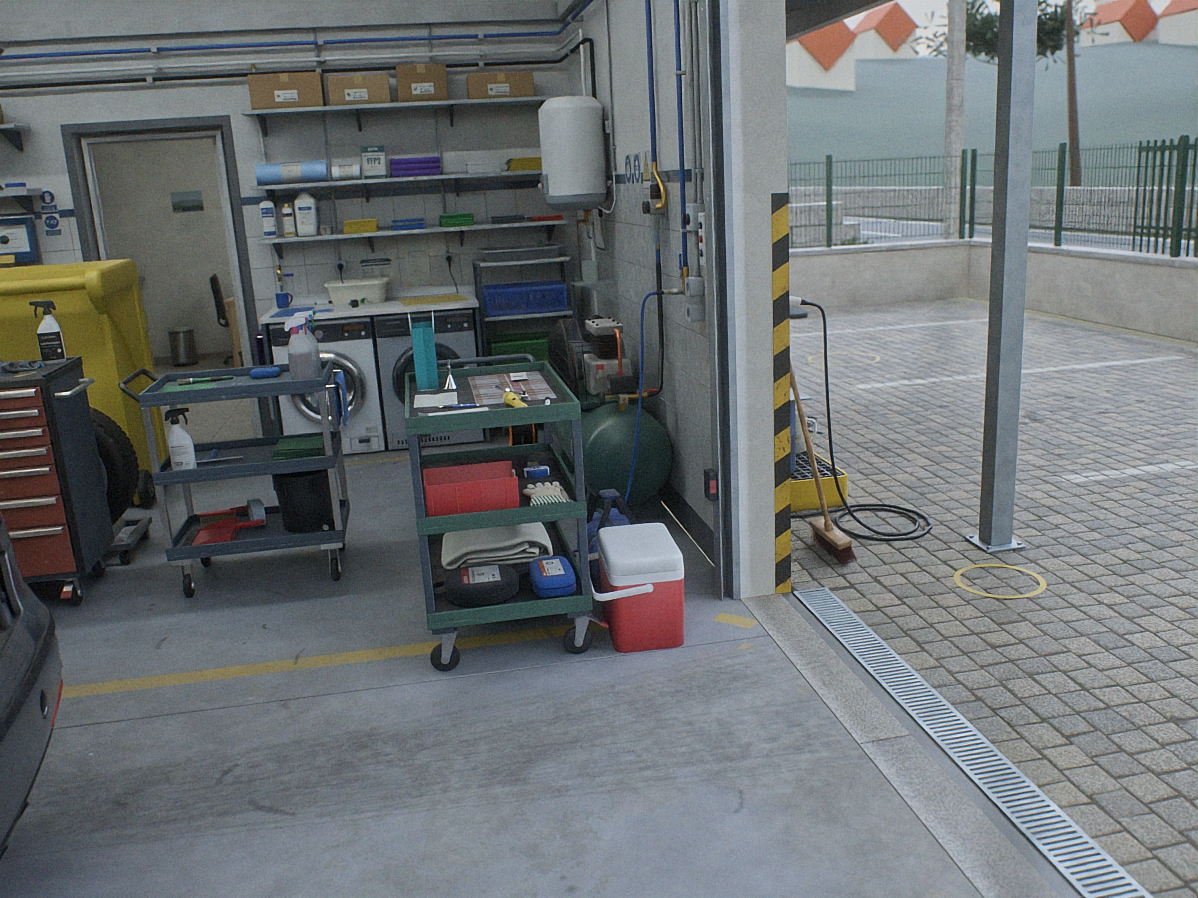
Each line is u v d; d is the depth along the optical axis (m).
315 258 6.488
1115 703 2.952
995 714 2.941
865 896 2.224
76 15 5.889
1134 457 5.338
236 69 6.126
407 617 3.836
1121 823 2.418
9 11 5.816
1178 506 4.554
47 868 2.458
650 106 4.316
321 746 2.963
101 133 6.241
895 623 3.570
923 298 11.855
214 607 4.025
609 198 5.578
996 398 4.029
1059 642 3.352
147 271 10.022
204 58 6.078
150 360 5.666
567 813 2.586
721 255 3.550
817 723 2.942
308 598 4.067
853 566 4.090
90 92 6.005
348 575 4.291
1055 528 4.388
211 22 5.982
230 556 4.595
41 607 2.490
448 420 3.131
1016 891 2.207
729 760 2.782
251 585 4.236
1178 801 2.476
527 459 3.823
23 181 6.056
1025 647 3.326
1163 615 3.493
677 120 4.047
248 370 4.355
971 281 11.847
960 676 3.167
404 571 4.302
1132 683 3.058
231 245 6.447
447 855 2.445
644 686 3.217
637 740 2.908
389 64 6.283
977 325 9.886
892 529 4.481
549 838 2.490
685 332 4.259
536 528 3.902
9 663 2.134
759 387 3.646
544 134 5.321
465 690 3.254
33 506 3.919
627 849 2.432
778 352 3.623
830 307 11.668
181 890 2.360
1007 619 3.538
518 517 3.251
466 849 2.464
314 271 6.507
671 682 3.233
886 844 2.393
